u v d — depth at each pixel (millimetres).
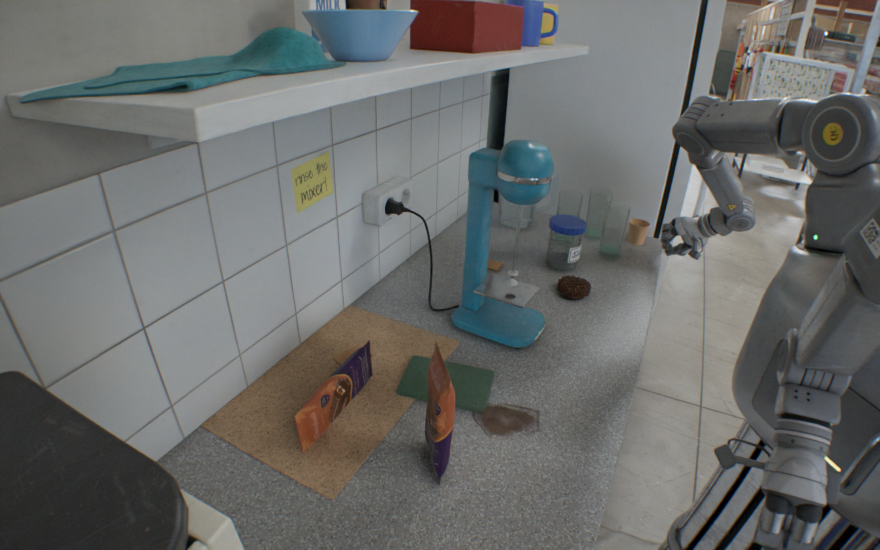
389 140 1011
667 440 1869
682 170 1322
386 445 707
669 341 2467
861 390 484
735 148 789
